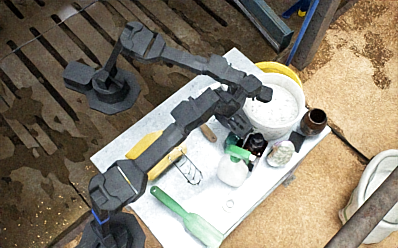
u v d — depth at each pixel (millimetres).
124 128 2298
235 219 1262
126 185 875
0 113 2343
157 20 2684
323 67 2252
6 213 2068
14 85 2433
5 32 2608
